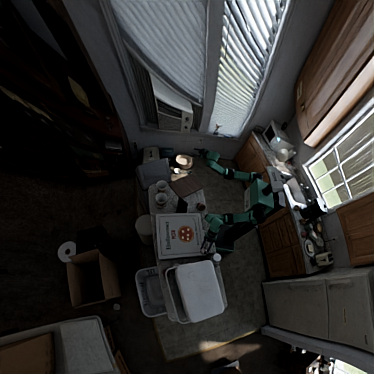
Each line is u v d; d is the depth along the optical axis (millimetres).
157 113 1203
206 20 1020
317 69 1175
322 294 1326
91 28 999
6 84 924
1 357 631
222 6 999
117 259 1690
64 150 1220
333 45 1115
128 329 1650
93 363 845
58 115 979
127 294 1700
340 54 1077
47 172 1328
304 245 1637
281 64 1216
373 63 997
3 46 863
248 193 1094
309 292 1494
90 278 1464
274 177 788
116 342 1564
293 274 1901
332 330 1208
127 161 1436
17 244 1240
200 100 1250
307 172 1677
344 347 1036
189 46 1055
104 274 1201
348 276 1006
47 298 1265
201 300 822
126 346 1607
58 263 1341
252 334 2283
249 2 1034
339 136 1244
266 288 2242
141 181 1204
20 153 1293
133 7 975
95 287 1535
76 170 1300
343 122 1185
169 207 1094
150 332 1750
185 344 1891
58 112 969
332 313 1213
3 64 906
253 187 1024
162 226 1019
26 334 754
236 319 2199
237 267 2293
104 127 1045
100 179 1514
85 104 1015
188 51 1063
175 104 1183
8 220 1251
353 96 1086
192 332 1944
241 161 2282
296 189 1874
